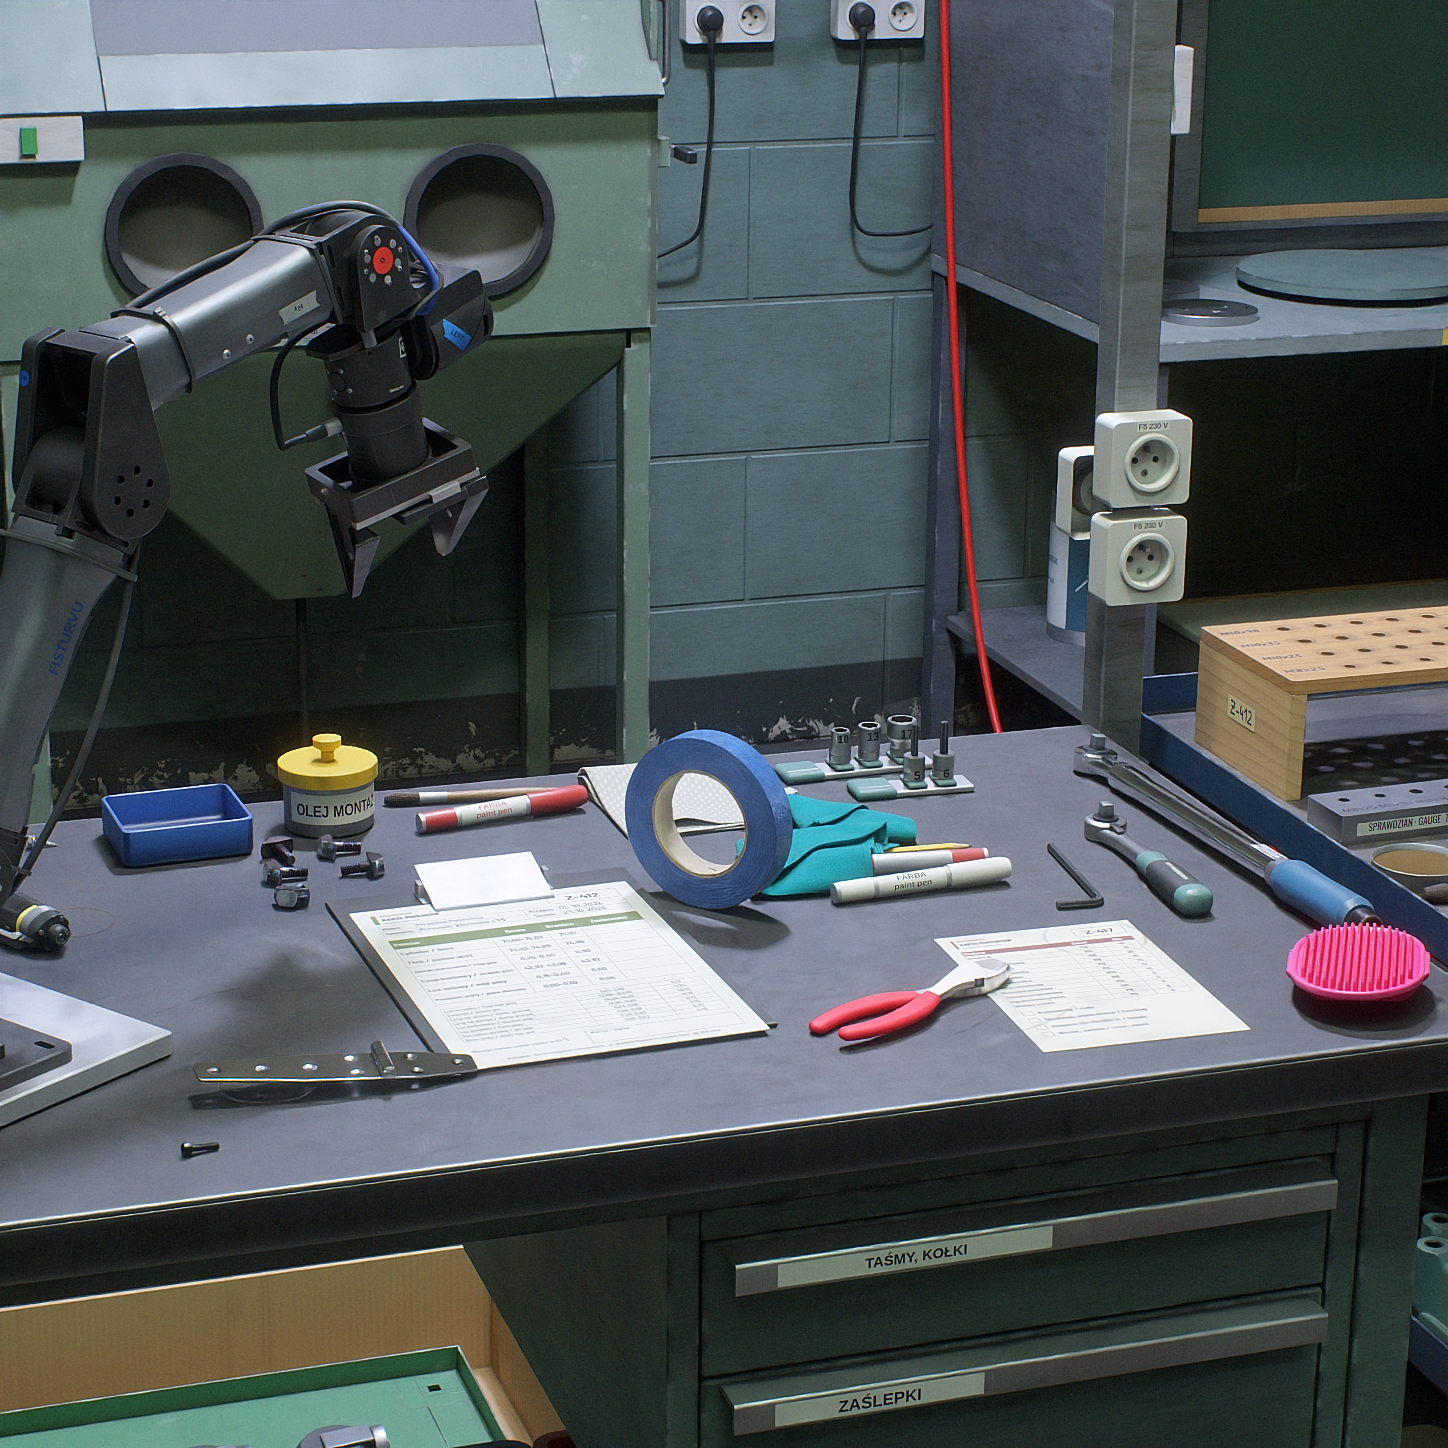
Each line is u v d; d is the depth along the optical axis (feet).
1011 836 8.438
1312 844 8.635
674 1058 7.065
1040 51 16.018
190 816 8.463
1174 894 7.910
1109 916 7.899
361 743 17.447
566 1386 7.869
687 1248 6.952
